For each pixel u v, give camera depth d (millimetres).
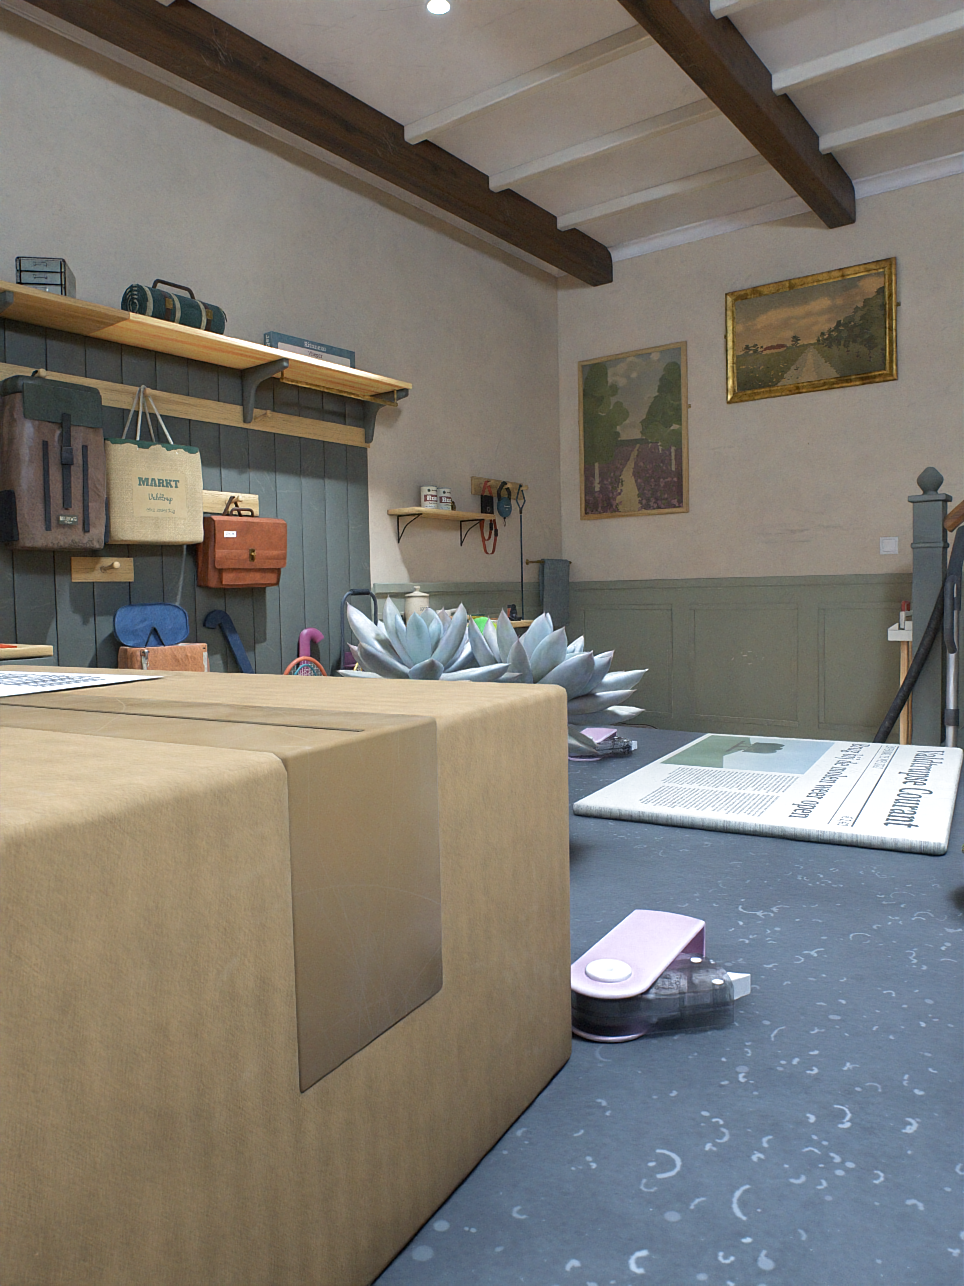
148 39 2633
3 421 2522
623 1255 178
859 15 2848
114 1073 118
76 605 2839
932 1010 279
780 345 4350
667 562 4799
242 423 3342
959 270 3867
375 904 170
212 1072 134
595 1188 200
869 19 2869
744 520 4528
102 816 117
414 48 3008
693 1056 257
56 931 111
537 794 233
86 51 2832
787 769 622
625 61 3107
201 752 151
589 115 3470
